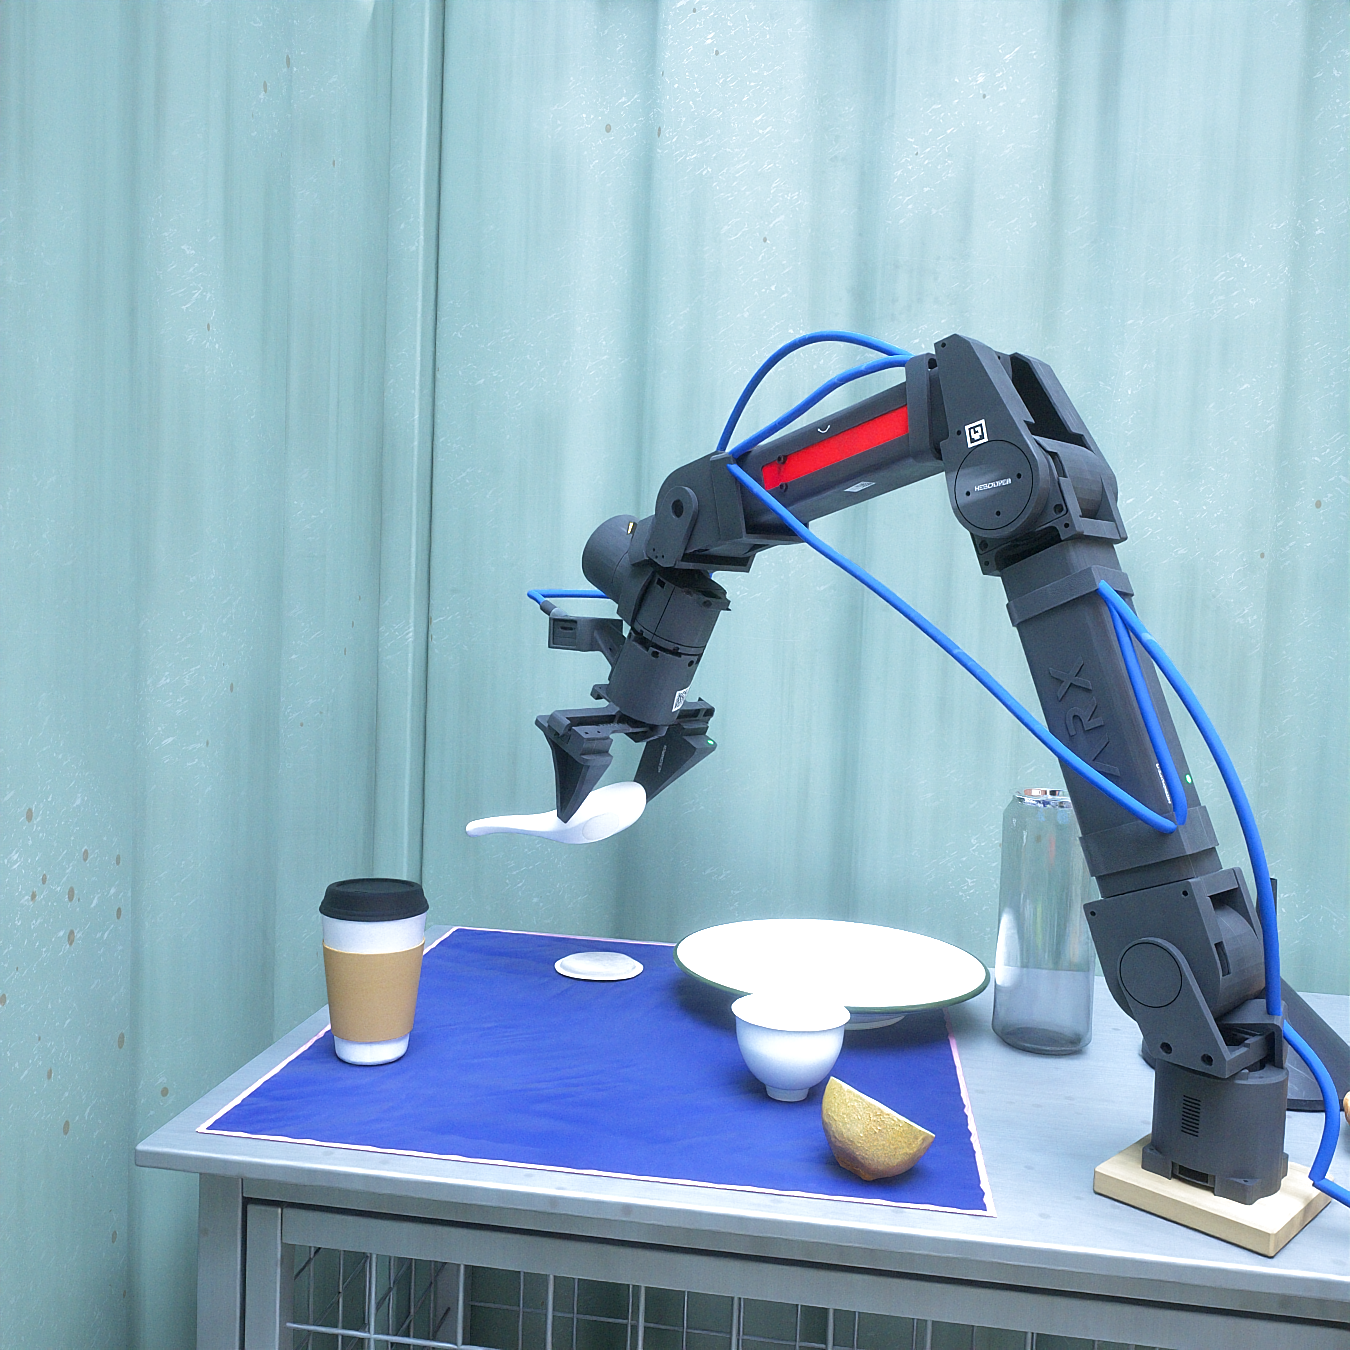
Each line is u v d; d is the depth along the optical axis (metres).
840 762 1.112
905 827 1.085
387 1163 0.640
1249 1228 0.582
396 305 1.098
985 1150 0.682
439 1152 0.653
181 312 0.790
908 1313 0.623
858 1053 0.823
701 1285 0.638
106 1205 0.732
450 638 1.137
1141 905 0.629
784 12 1.063
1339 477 1.037
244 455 0.854
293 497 0.978
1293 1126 0.731
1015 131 1.040
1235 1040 0.635
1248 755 1.039
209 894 0.834
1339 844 1.037
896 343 1.064
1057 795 0.873
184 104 0.782
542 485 1.117
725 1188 0.625
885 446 0.746
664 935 1.122
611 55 1.109
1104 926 0.643
